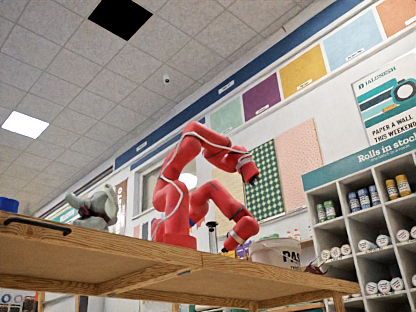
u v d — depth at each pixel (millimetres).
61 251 1007
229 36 4956
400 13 3717
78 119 6435
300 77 4447
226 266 1117
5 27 4676
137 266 1187
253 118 4840
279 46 4870
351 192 3163
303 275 1366
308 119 4164
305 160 4012
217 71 5533
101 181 7508
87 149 7311
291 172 4103
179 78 5632
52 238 798
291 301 1806
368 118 3628
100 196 1100
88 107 6156
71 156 7522
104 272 1240
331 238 3253
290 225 3951
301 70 4467
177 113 6224
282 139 4335
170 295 1601
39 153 7368
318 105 4134
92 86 5708
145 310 5090
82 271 1215
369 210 2823
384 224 3132
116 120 6508
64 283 1321
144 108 6242
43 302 2825
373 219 3008
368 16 3986
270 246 1642
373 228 3190
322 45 4340
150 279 1175
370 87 3709
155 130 6595
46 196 9154
